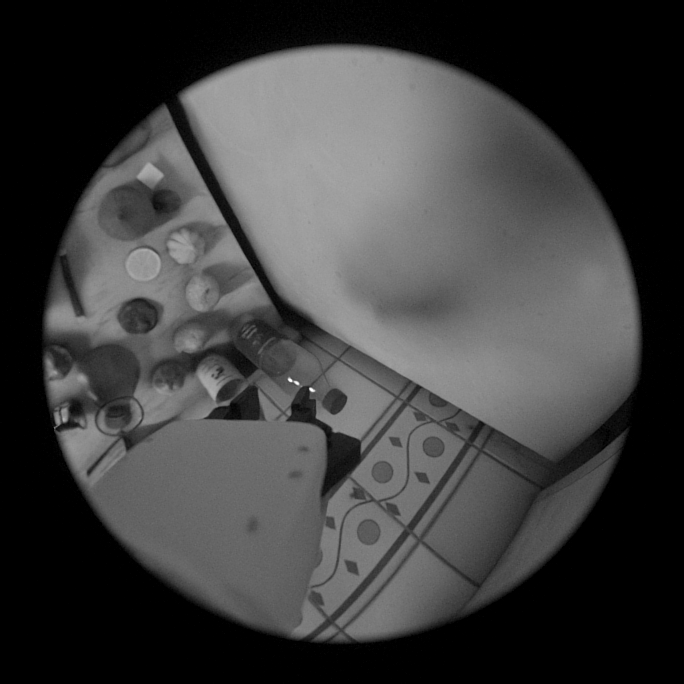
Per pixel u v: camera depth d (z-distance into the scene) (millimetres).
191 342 424
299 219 323
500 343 232
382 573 293
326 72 160
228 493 87
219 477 95
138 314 380
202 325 449
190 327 429
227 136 299
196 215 392
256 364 450
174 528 69
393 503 344
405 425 411
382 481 366
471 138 137
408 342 342
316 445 126
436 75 121
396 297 295
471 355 272
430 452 375
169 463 102
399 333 343
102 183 280
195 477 94
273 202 337
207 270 442
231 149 314
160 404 476
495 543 281
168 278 402
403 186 193
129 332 380
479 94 114
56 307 296
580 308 157
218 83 233
